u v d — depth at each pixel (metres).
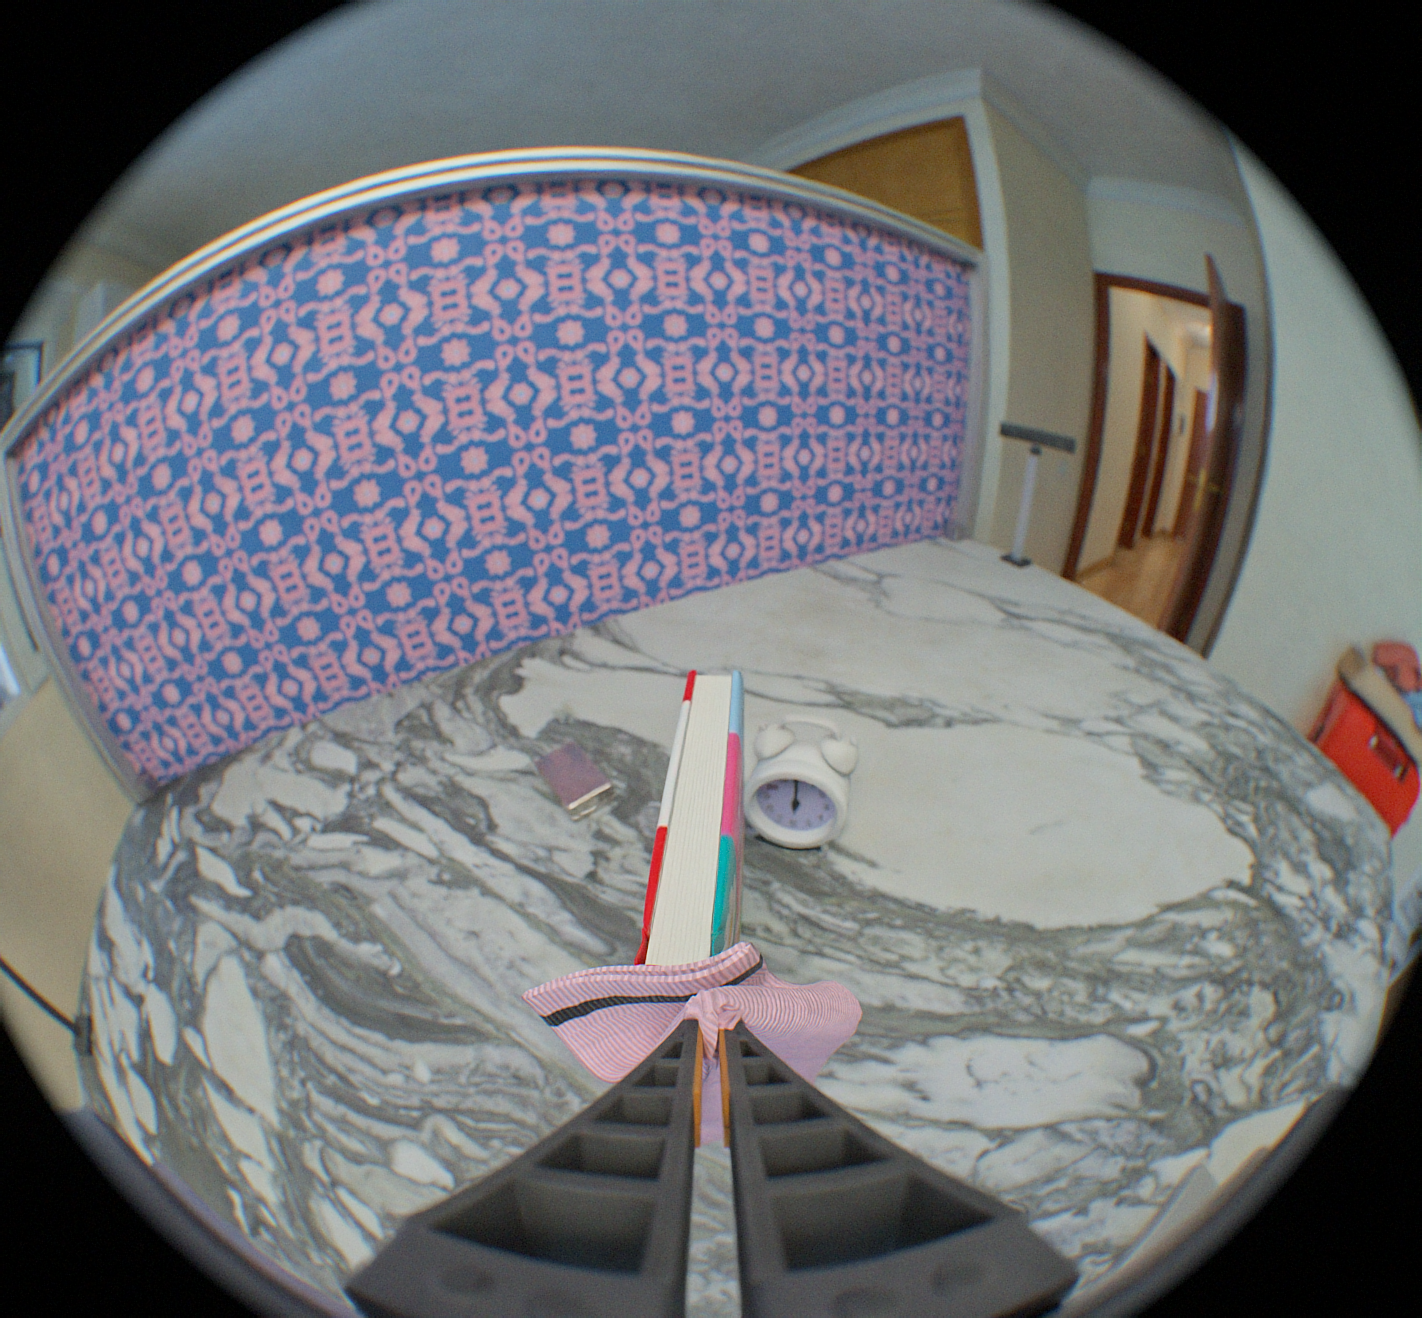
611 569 0.699
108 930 0.200
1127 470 2.376
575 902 0.347
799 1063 0.138
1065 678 0.536
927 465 0.874
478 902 0.345
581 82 0.703
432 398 0.453
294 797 0.439
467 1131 0.188
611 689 0.584
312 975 0.264
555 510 0.611
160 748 0.425
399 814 0.424
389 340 0.384
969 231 1.037
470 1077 0.222
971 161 0.776
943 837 0.368
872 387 0.717
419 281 0.357
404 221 0.294
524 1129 0.196
